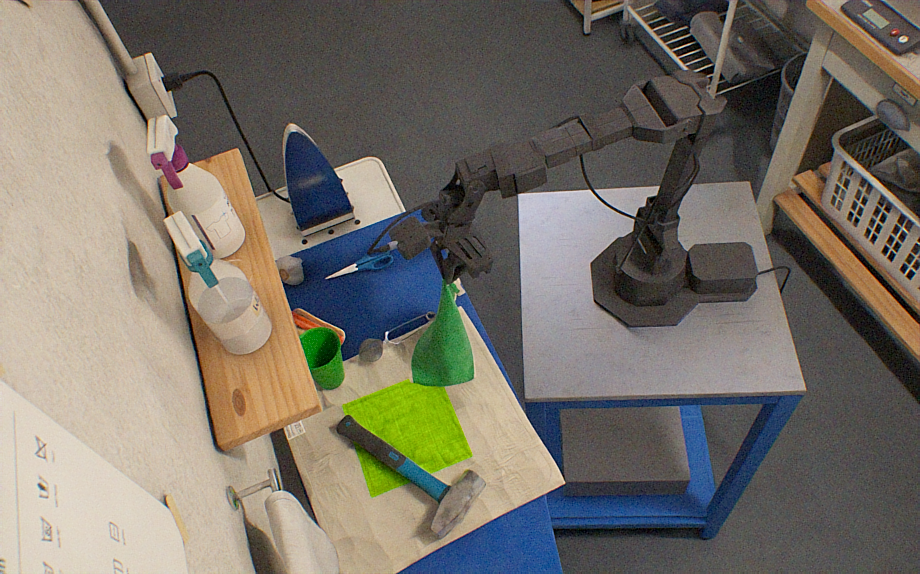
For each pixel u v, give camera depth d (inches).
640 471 71.49
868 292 81.61
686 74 41.29
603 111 114.03
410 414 50.08
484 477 47.06
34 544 17.26
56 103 32.50
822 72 75.34
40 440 19.41
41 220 26.06
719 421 83.83
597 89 116.97
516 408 49.48
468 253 42.25
